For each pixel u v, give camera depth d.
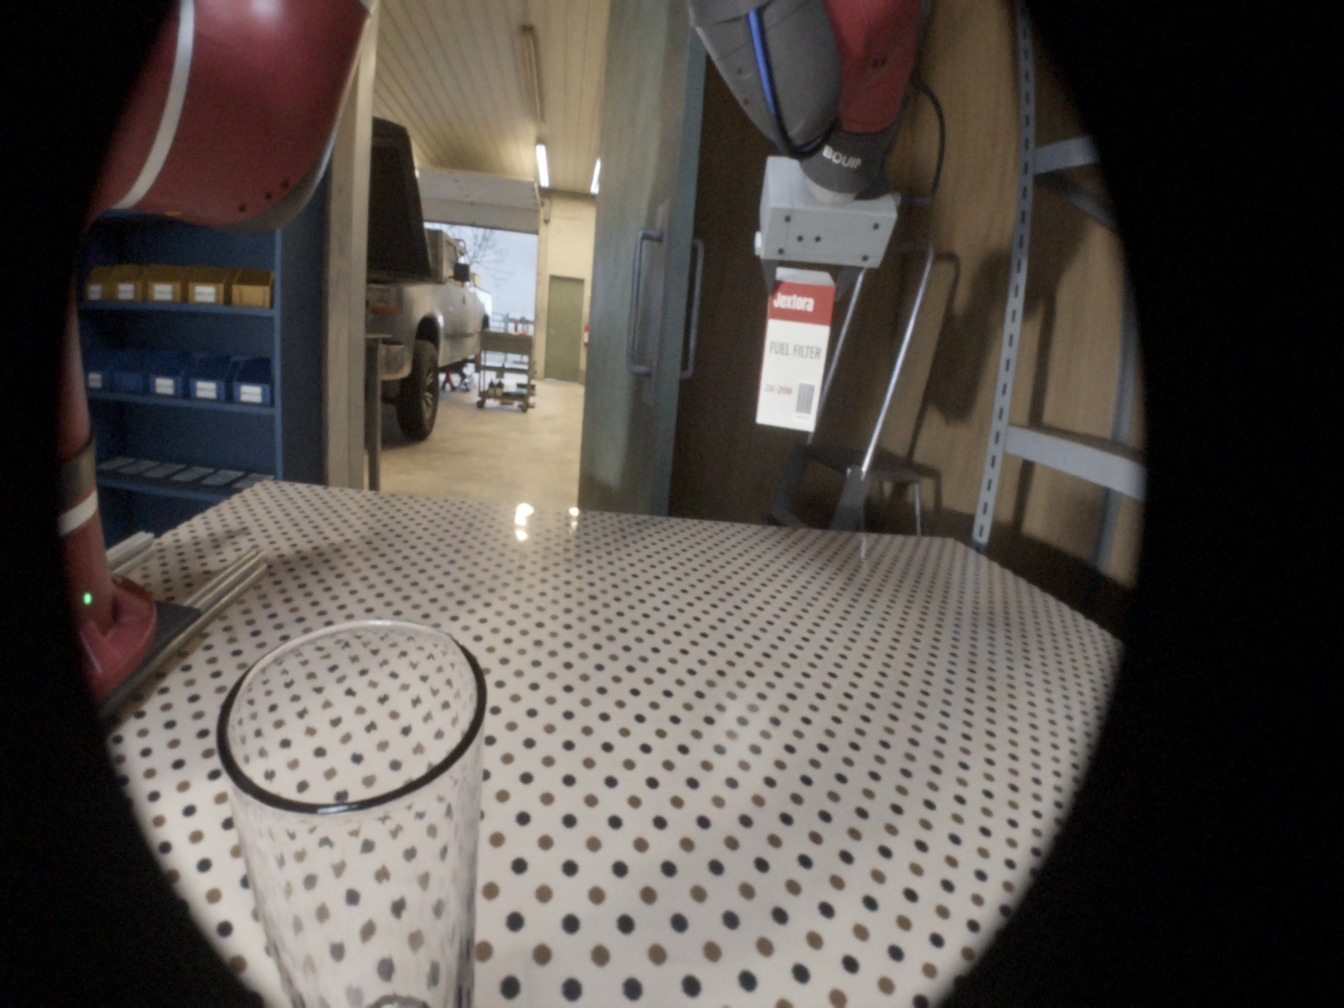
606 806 0.299
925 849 0.275
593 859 0.264
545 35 5.233
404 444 4.693
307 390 1.597
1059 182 0.832
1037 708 0.404
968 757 0.350
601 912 0.237
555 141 8.433
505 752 0.330
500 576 0.566
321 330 1.669
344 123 1.579
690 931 0.231
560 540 0.682
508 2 4.678
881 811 0.305
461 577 0.553
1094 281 1.006
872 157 0.401
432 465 4.140
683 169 0.824
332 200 1.614
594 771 0.324
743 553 0.712
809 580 0.647
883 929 0.229
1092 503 1.007
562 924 0.229
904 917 0.234
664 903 0.244
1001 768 0.336
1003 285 1.323
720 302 1.777
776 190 0.471
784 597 0.593
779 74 0.280
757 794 0.316
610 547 0.679
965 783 0.325
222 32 0.264
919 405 1.690
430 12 4.895
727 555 0.698
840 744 0.364
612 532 0.731
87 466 0.276
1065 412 1.103
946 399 1.556
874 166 0.411
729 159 1.704
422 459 4.277
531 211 11.059
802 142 0.314
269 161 0.329
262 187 0.336
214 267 1.494
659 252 0.913
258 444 1.699
